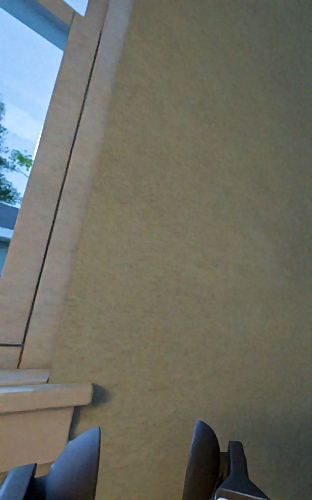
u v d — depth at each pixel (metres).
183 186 0.379
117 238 0.308
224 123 0.447
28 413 0.233
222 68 0.452
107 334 0.294
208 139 0.419
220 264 0.420
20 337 0.302
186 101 0.392
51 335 0.318
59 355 0.261
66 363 0.265
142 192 0.334
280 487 0.491
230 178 0.449
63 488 0.064
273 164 0.540
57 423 0.247
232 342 0.428
